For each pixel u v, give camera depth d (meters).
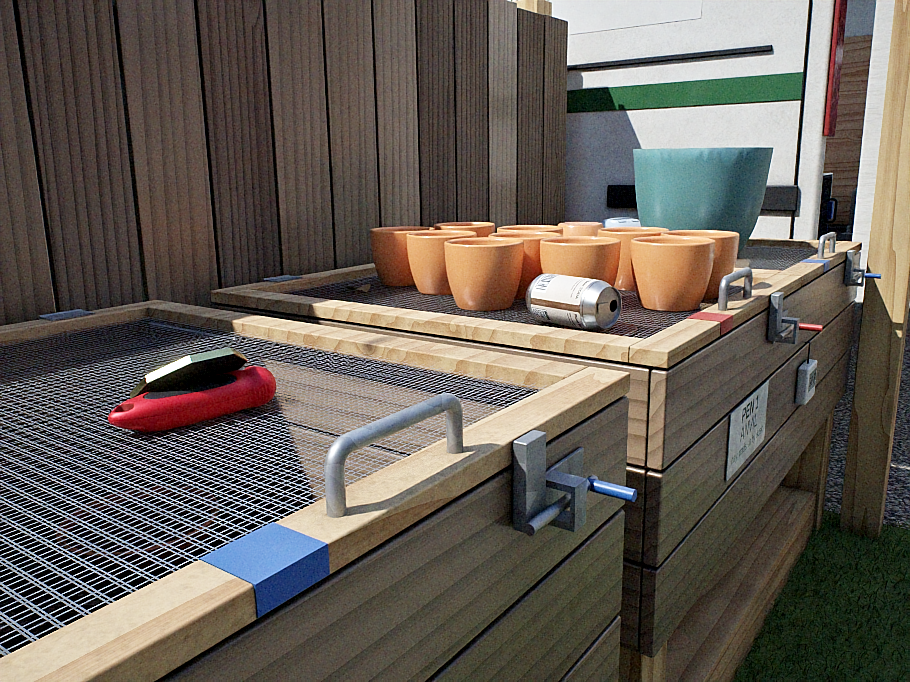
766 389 1.191
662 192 1.628
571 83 2.433
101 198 1.148
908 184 1.718
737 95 2.142
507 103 2.019
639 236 1.232
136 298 1.215
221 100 1.299
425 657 0.503
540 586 0.633
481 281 1.096
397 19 1.633
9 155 1.036
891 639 1.509
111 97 1.142
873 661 1.444
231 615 0.363
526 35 2.055
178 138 1.242
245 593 0.368
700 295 1.091
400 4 1.635
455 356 0.808
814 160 2.060
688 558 0.967
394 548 0.461
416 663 0.495
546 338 0.901
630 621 0.908
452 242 1.163
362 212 1.616
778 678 1.402
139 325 1.159
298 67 1.428
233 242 1.355
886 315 1.795
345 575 0.428
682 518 0.926
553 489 0.619
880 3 1.949
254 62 1.345
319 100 1.480
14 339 0.985
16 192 1.049
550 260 1.105
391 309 1.078
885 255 1.772
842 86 3.627
